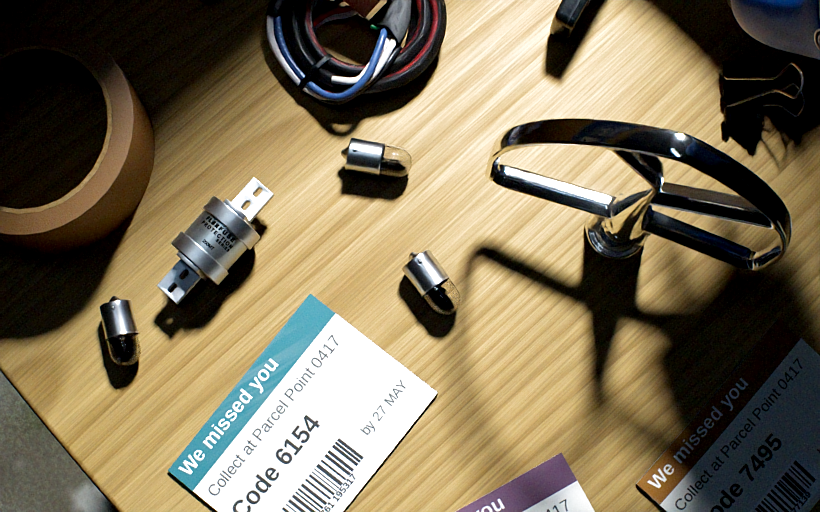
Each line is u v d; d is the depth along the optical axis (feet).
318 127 1.842
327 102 1.830
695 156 1.337
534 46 1.865
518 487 1.729
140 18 1.880
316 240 1.808
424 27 1.827
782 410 1.746
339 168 1.829
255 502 1.728
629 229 1.652
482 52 1.863
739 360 1.769
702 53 1.862
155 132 1.843
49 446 4.670
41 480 4.644
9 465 4.655
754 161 1.828
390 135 1.839
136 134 1.704
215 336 1.782
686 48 1.864
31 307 1.792
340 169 1.829
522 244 1.805
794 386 1.753
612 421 1.753
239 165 1.831
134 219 1.817
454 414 1.758
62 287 1.797
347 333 1.774
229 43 1.870
